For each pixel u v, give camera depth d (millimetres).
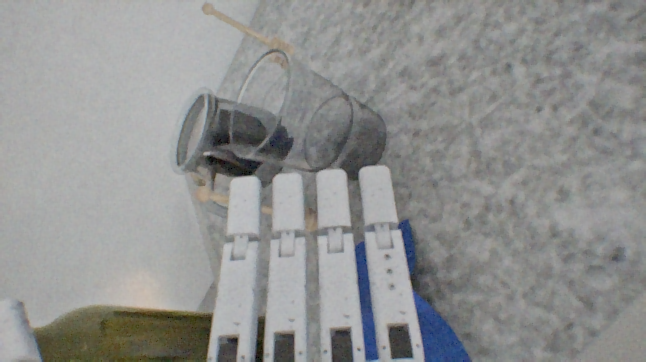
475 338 226
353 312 149
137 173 693
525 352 205
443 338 237
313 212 359
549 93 229
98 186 678
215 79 661
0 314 158
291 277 160
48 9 526
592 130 207
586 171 204
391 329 153
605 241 190
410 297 151
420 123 298
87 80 588
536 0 250
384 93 337
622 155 194
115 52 583
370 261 162
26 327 159
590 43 218
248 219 178
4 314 158
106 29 564
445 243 256
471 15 287
